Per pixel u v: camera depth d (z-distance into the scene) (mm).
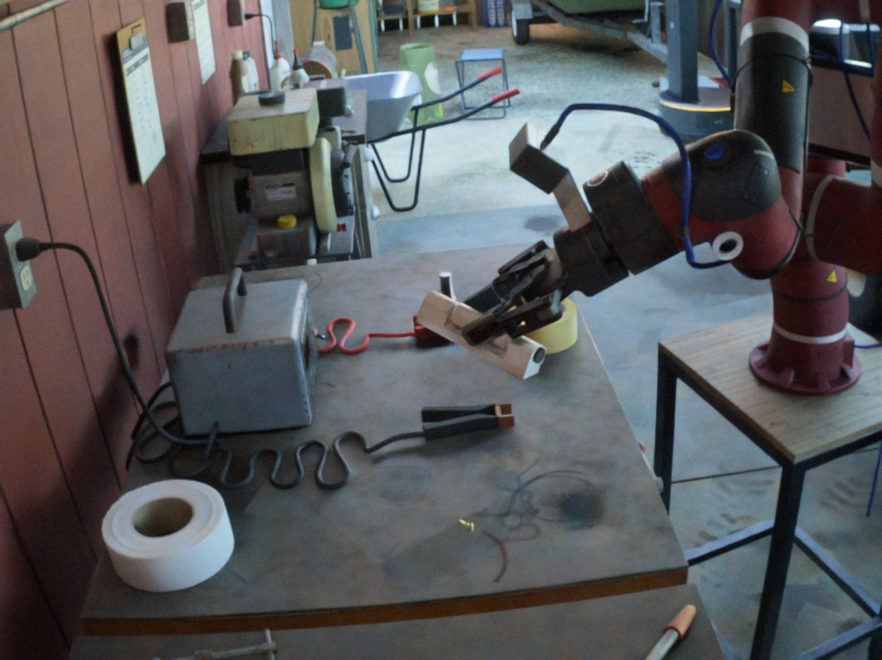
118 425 1629
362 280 1793
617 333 3228
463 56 5905
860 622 1885
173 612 1003
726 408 1544
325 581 1043
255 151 2064
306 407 1312
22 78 1276
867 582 1997
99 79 1662
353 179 2595
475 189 4706
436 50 8362
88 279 1545
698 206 855
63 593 1250
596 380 1395
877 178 1210
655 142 5248
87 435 1459
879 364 1576
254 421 1313
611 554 1045
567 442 1257
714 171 847
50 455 1287
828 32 1297
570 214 903
